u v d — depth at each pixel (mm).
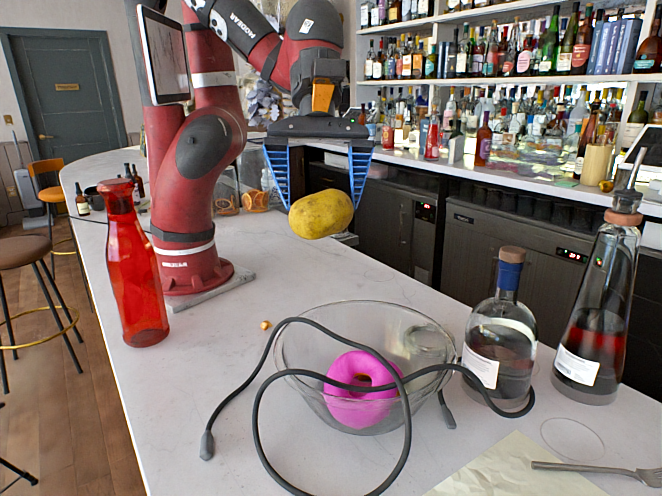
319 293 958
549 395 634
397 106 3191
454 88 2771
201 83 1003
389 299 924
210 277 982
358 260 1130
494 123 2522
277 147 641
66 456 1869
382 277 1029
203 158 857
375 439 564
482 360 592
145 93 840
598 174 1813
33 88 4909
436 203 2490
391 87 3441
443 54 2748
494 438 561
